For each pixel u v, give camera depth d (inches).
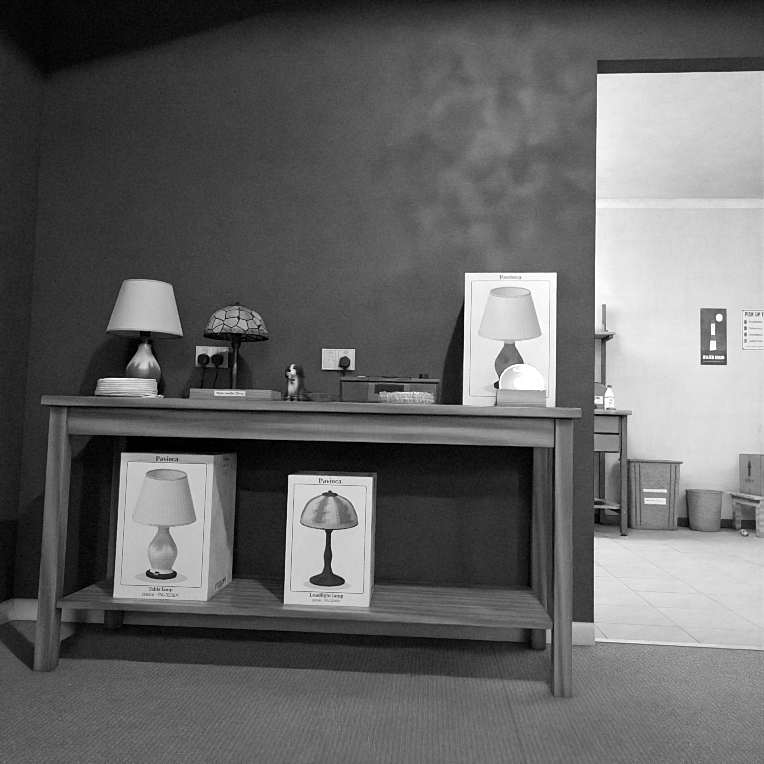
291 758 60.22
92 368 102.99
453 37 102.91
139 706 70.56
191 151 104.34
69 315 103.80
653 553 172.95
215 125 104.38
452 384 99.32
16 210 100.21
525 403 79.75
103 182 104.91
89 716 67.95
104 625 96.74
